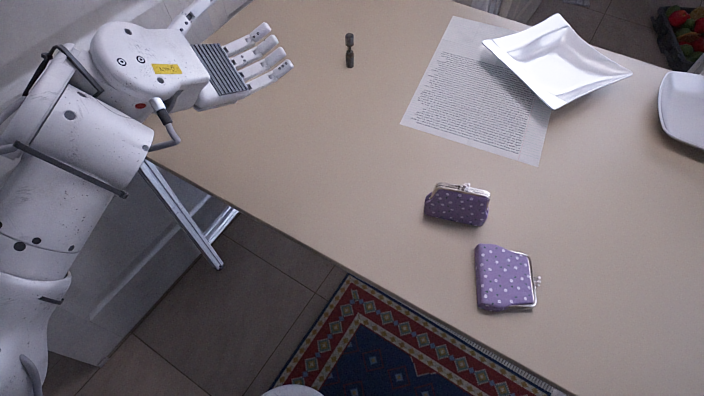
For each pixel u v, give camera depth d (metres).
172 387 1.327
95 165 0.353
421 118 0.888
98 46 0.364
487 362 1.360
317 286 1.509
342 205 0.770
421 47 1.017
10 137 0.317
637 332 0.645
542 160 0.827
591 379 0.608
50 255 0.347
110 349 1.369
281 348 1.392
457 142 0.853
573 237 0.734
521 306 0.649
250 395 1.314
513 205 0.770
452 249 0.721
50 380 1.340
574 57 0.964
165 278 1.449
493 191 0.787
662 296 0.676
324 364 1.357
